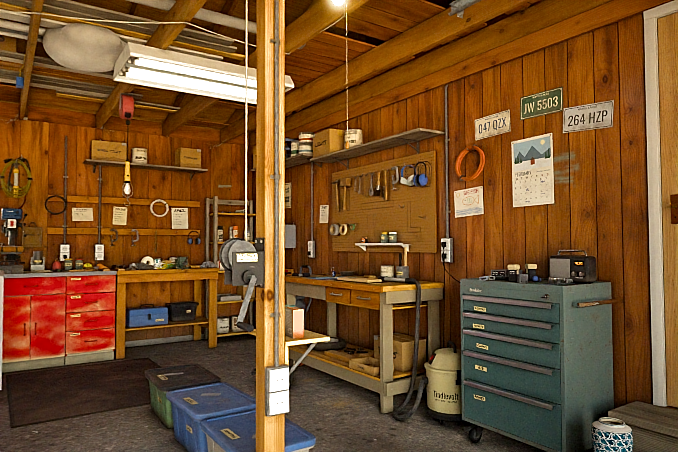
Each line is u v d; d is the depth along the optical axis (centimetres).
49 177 549.5
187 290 629.9
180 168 601.6
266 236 198.2
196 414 269.6
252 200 675.9
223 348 580.3
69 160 560.8
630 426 242.1
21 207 531.7
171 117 591.9
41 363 489.1
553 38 308.8
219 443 234.1
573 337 255.2
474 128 362.1
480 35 359.2
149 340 602.9
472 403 298.4
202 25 485.9
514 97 334.1
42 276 486.5
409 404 373.7
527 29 326.9
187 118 540.2
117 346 528.1
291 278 457.8
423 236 400.4
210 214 638.4
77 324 504.3
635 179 269.4
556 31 307.2
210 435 244.4
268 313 197.7
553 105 310.0
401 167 423.8
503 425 279.9
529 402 262.5
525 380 268.6
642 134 266.8
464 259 368.0
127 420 341.5
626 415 242.4
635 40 270.5
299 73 450.4
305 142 519.9
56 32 353.2
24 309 479.6
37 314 485.4
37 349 484.6
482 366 292.7
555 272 290.3
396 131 434.0
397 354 380.9
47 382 435.7
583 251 278.9
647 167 263.1
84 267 551.9
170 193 621.7
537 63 320.0
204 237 644.0
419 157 405.6
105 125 589.4
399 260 401.4
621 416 243.7
